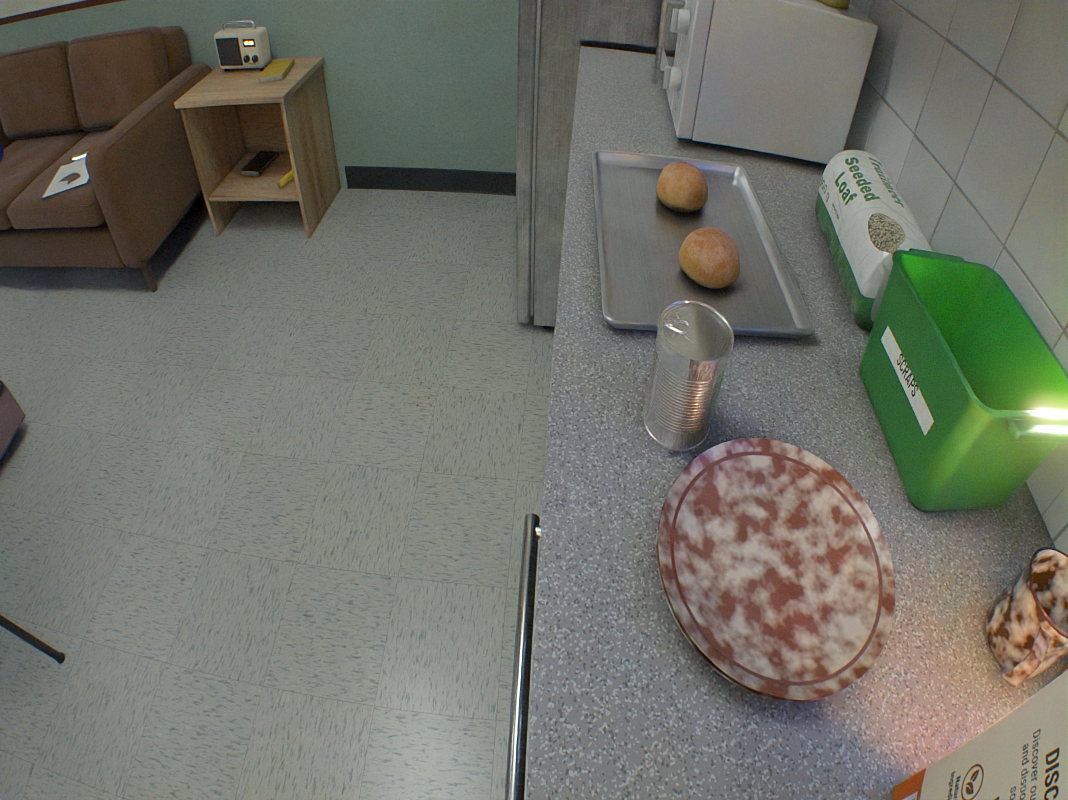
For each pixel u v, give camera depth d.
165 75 1.945
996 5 0.647
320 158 2.306
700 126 1.028
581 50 1.380
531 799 0.366
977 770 0.285
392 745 1.143
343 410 1.729
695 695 0.428
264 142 2.384
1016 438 0.450
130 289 1.971
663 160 0.973
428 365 1.897
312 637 1.266
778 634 0.456
